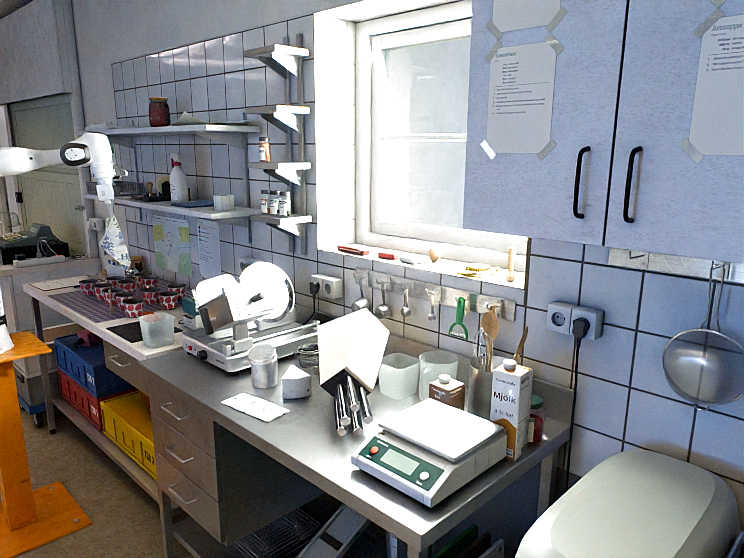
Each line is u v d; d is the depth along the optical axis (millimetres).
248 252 2555
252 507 1854
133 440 2582
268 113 2089
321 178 2160
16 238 3682
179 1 2626
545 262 1532
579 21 1043
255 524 1875
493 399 1365
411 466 1238
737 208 915
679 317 1315
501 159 1203
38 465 2978
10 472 2403
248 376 1862
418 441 1277
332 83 2121
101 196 2217
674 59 944
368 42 2153
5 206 5807
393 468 1249
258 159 2385
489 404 1485
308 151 2150
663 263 1315
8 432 2372
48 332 3521
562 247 1491
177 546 2378
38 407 3299
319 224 2192
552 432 1504
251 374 1780
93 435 2848
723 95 903
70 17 3513
